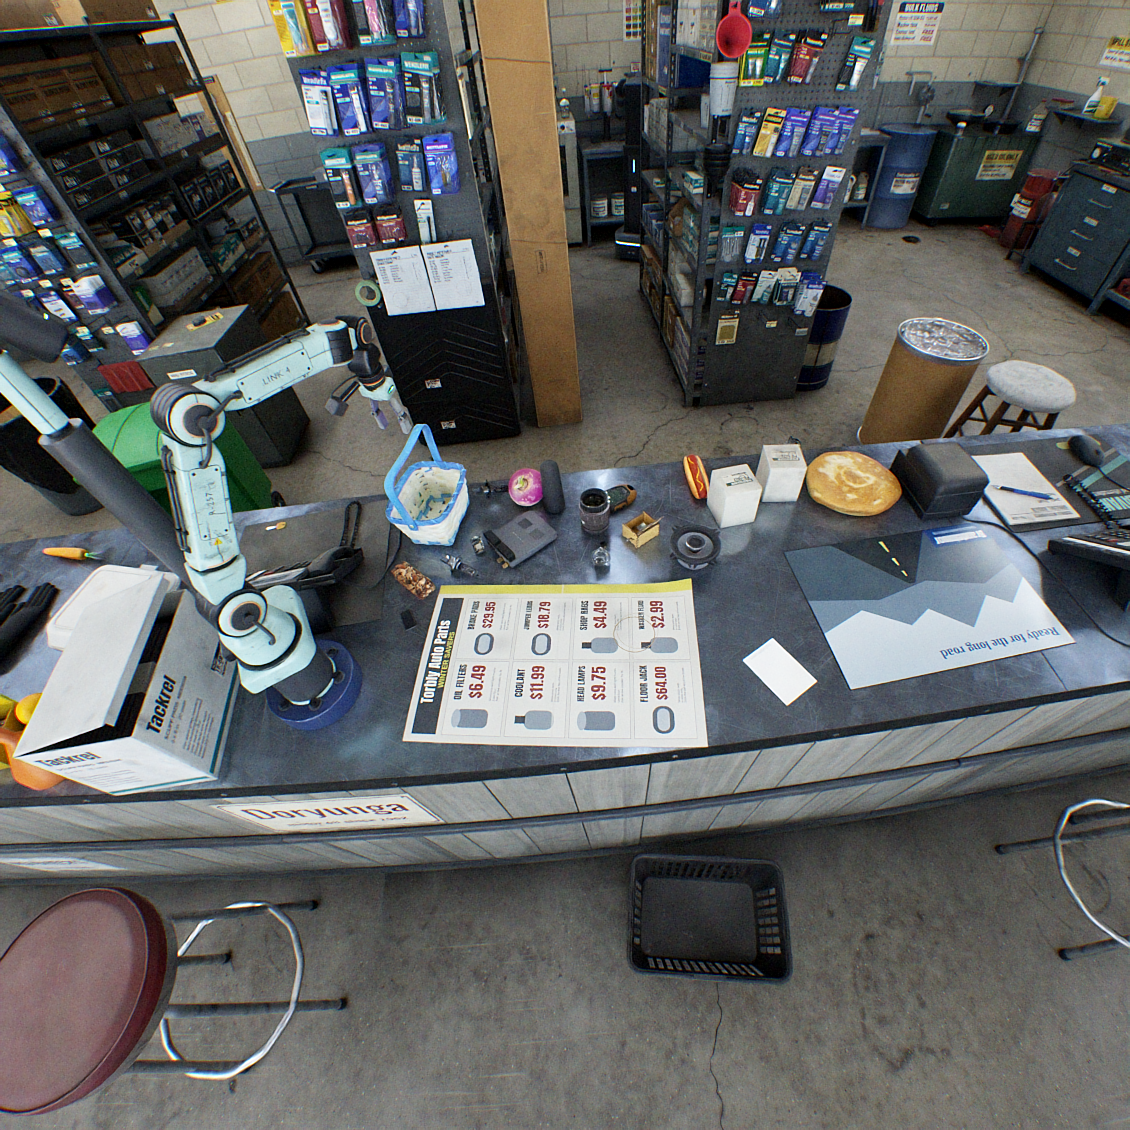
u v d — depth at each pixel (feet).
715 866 4.608
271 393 2.080
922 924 4.589
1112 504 3.640
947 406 7.802
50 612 3.628
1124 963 4.192
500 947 4.740
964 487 3.411
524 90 6.153
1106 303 12.627
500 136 6.497
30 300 7.397
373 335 13.391
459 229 7.087
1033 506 3.656
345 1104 3.986
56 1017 2.505
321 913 4.982
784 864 5.051
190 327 8.418
